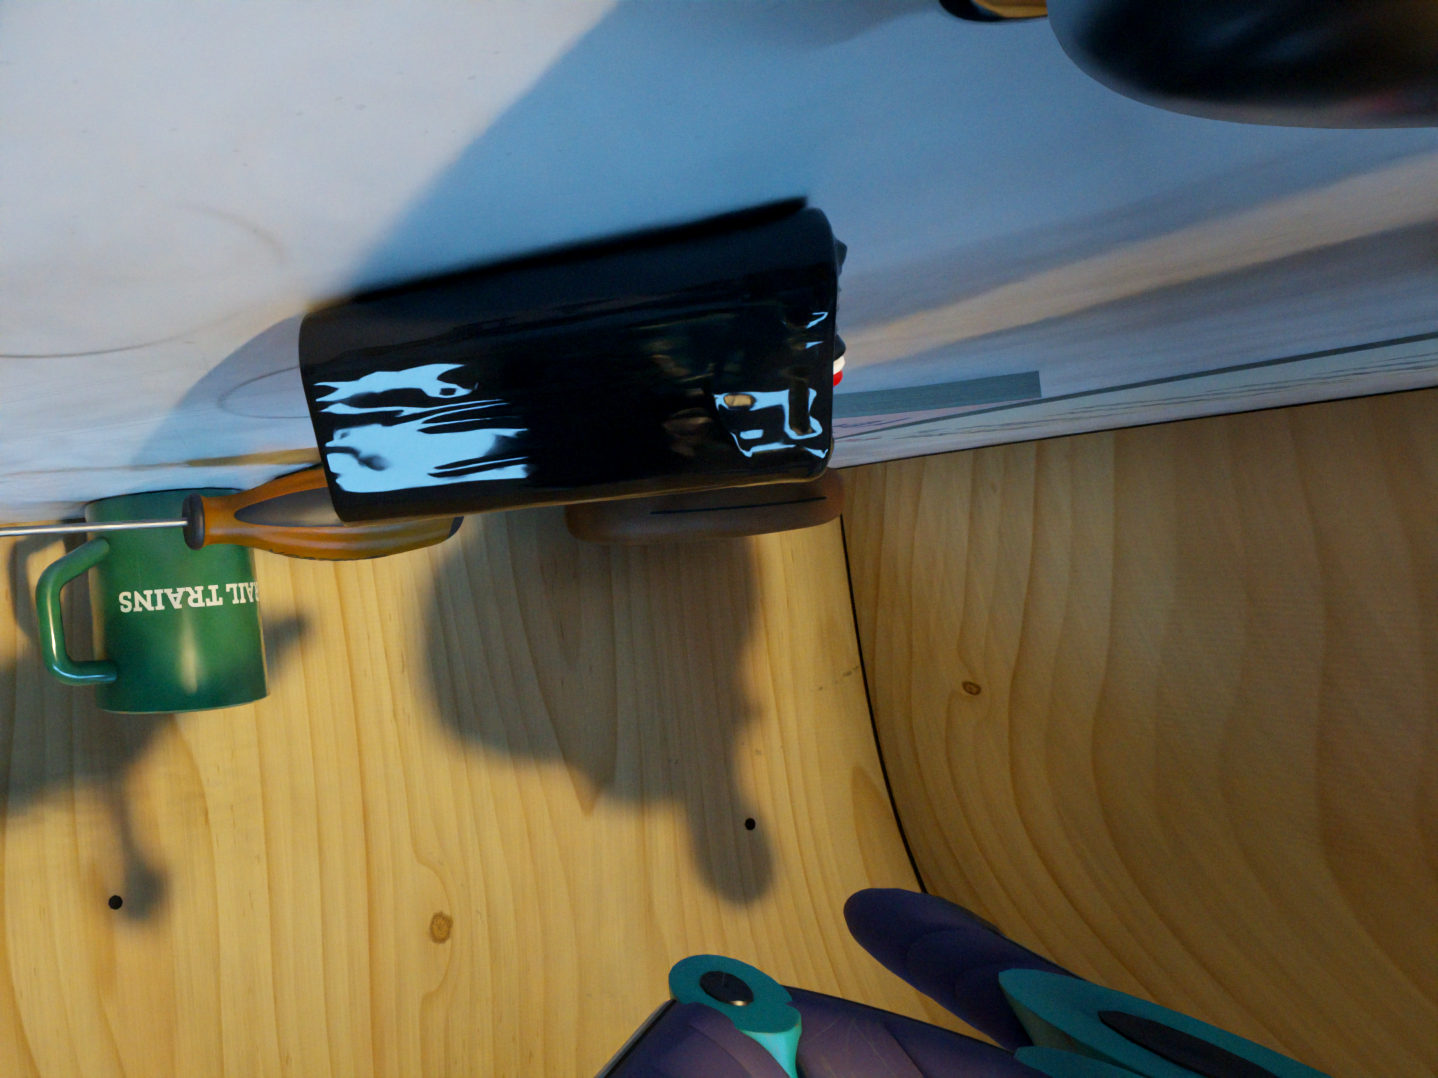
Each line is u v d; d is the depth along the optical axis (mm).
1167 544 435
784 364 107
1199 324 223
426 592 502
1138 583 441
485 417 126
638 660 514
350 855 487
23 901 467
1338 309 231
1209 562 430
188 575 372
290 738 488
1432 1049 438
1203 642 434
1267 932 447
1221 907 451
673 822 510
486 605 506
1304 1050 455
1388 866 427
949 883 511
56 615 365
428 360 126
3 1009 461
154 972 471
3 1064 459
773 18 70
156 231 106
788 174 99
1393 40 52
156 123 81
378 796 491
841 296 151
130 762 478
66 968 466
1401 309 242
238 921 478
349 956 483
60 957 467
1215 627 431
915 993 518
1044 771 471
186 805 479
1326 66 54
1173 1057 132
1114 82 60
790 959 512
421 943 488
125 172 90
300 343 135
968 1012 143
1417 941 430
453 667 501
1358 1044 447
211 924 476
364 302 133
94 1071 464
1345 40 53
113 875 473
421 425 131
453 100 80
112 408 204
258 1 64
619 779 508
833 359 105
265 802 484
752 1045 120
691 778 513
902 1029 121
